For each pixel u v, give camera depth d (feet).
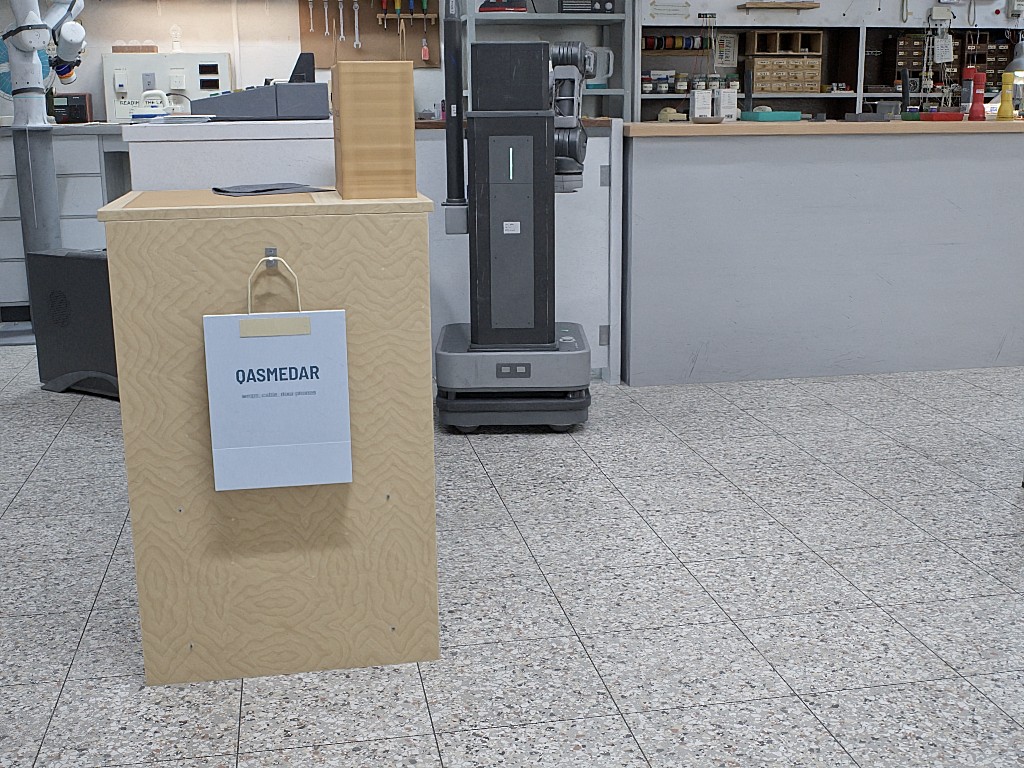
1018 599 7.636
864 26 20.723
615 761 5.811
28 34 15.693
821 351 13.824
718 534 8.860
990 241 13.914
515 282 11.251
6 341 16.272
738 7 20.150
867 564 8.251
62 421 12.235
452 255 12.937
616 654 6.946
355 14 19.740
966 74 15.218
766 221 13.340
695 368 13.578
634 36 20.058
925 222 13.705
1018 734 6.002
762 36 21.219
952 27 21.027
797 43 20.948
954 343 14.125
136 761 5.841
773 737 6.013
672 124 13.006
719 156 13.070
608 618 7.435
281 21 19.689
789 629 7.248
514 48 10.813
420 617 6.812
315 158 7.569
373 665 6.824
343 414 6.347
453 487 10.011
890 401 12.721
